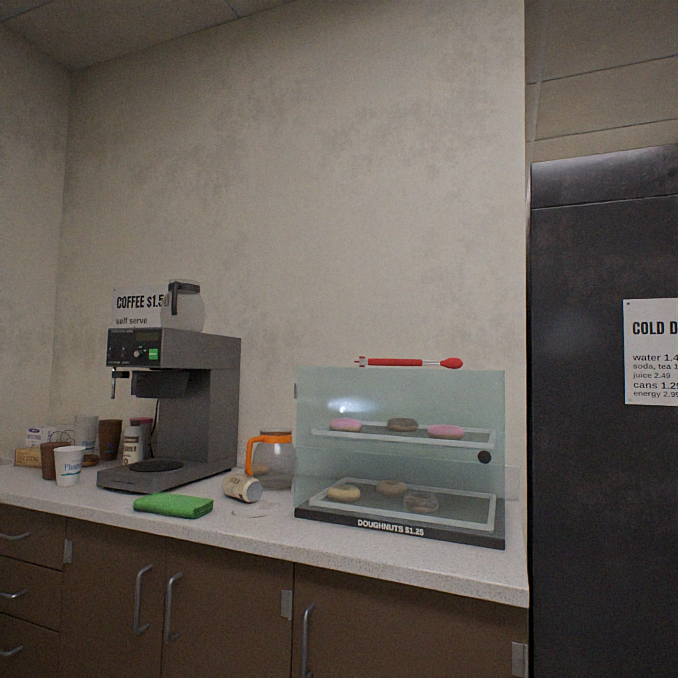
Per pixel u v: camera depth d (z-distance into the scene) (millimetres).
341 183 1636
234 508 1179
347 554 900
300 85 1730
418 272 1507
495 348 1400
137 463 1429
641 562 1222
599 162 1330
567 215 1352
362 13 1654
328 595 930
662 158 1272
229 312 1776
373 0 1641
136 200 2002
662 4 1746
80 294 2090
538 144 2825
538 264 1372
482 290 1427
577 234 1338
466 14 1510
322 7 1719
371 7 1642
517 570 845
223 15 1853
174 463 1442
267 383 1690
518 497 1315
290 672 951
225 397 1572
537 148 2875
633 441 1249
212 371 1503
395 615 877
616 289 1290
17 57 1980
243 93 1827
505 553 925
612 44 1962
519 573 833
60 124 2171
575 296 1328
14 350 1966
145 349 1303
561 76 2191
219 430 1539
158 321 1902
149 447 1728
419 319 1495
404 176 1550
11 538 1230
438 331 1469
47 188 2109
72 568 1198
